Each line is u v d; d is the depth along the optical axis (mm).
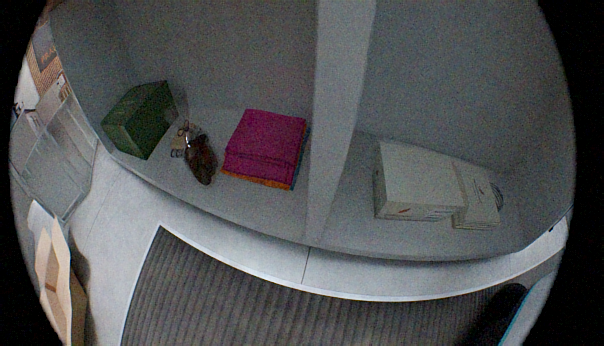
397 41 278
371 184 372
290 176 373
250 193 369
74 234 328
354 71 90
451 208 238
